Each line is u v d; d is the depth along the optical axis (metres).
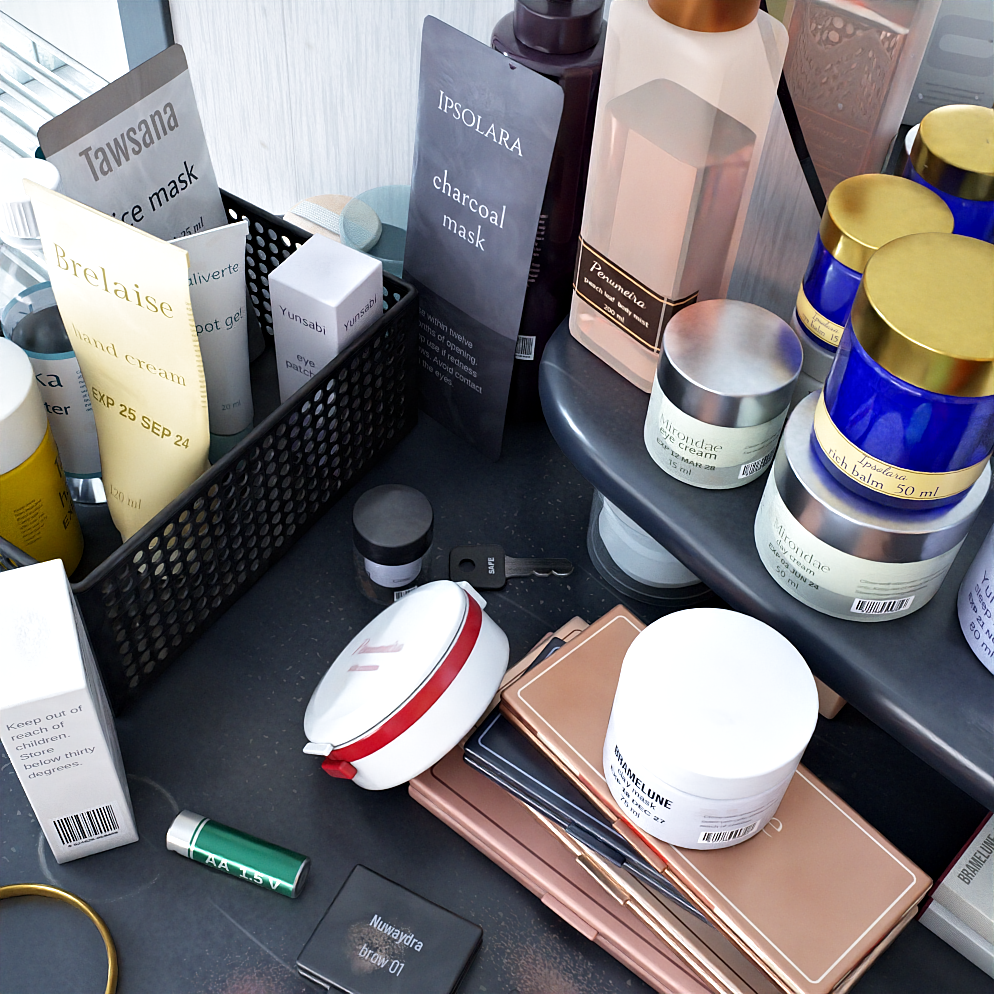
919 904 0.464
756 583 0.448
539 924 0.452
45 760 0.407
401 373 0.579
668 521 0.466
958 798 0.492
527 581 0.546
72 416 0.509
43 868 0.456
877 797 0.491
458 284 0.542
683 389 0.442
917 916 0.458
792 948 0.397
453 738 0.436
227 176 0.815
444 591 0.464
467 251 0.529
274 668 0.513
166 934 0.443
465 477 0.581
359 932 0.435
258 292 0.603
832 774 0.496
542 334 0.561
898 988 0.445
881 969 0.449
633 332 0.484
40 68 1.146
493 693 0.444
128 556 0.448
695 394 0.439
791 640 0.442
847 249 0.430
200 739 0.491
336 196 0.694
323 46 0.677
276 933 0.445
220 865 0.450
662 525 0.468
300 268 0.508
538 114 0.472
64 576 0.411
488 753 0.449
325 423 0.523
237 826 0.470
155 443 0.483
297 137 0.739
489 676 0.445
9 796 0.472
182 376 0.453
